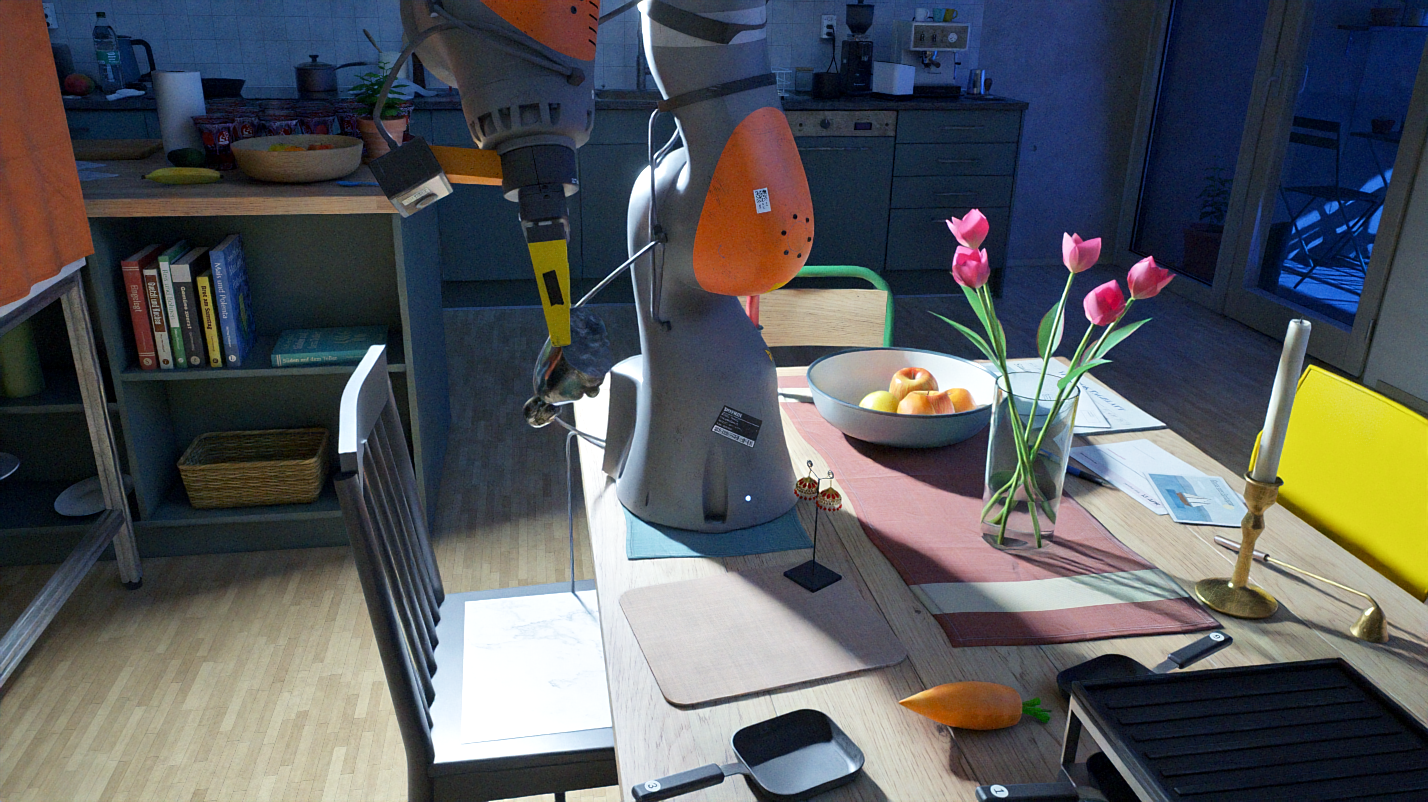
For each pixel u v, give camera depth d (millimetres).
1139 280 1123
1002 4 5095
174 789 1878
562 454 3251
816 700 977
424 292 2840
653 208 1185
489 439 3348
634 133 4448
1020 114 4689
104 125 4109
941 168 4722
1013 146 4739
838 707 968
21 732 2013
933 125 4644
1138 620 1109
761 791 855
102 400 2324
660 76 1140
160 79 2582
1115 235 5642
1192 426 3555
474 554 2671
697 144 1135
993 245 4900
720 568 1196
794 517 1313
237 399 2757
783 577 1173
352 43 4685
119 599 2449
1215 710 791
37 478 2748
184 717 2062
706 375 1241
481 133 789
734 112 1120
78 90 4159
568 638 1551
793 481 1343
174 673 2192
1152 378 3996
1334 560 1238
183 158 2521
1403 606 1146
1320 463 1685
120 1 4479
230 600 2453
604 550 1229
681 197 1167
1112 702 797
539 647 1528
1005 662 1037
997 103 4634
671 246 1193
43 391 2505
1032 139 5370
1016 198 5473
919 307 4840
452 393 3718
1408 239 3756
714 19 1091
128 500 2660
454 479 3074
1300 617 1122
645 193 1214
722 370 1243
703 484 1266
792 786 867
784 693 986
